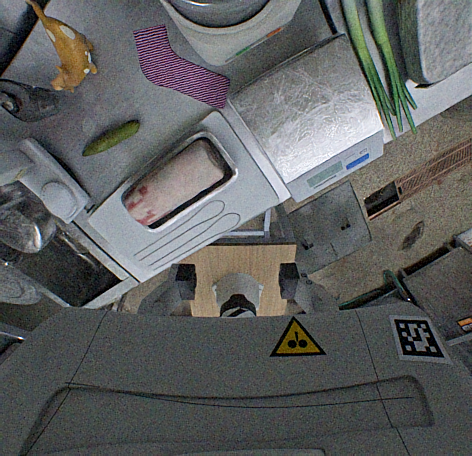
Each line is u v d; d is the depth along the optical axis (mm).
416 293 1625
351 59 317
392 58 381
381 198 1637
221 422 67
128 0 330
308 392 75
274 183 553
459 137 1252
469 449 61
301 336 95
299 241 1669
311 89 347
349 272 1877
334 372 81
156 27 352
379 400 72
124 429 63
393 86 411
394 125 476
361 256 1785
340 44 304
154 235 595
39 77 383
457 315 1329
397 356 84
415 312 102
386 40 360
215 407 72
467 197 1515
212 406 72
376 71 400
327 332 97
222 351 89
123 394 72
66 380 72
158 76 404
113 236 591
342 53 312
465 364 1135
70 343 84
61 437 62
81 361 78
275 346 91
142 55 377
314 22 361
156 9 339
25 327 1258
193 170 415
